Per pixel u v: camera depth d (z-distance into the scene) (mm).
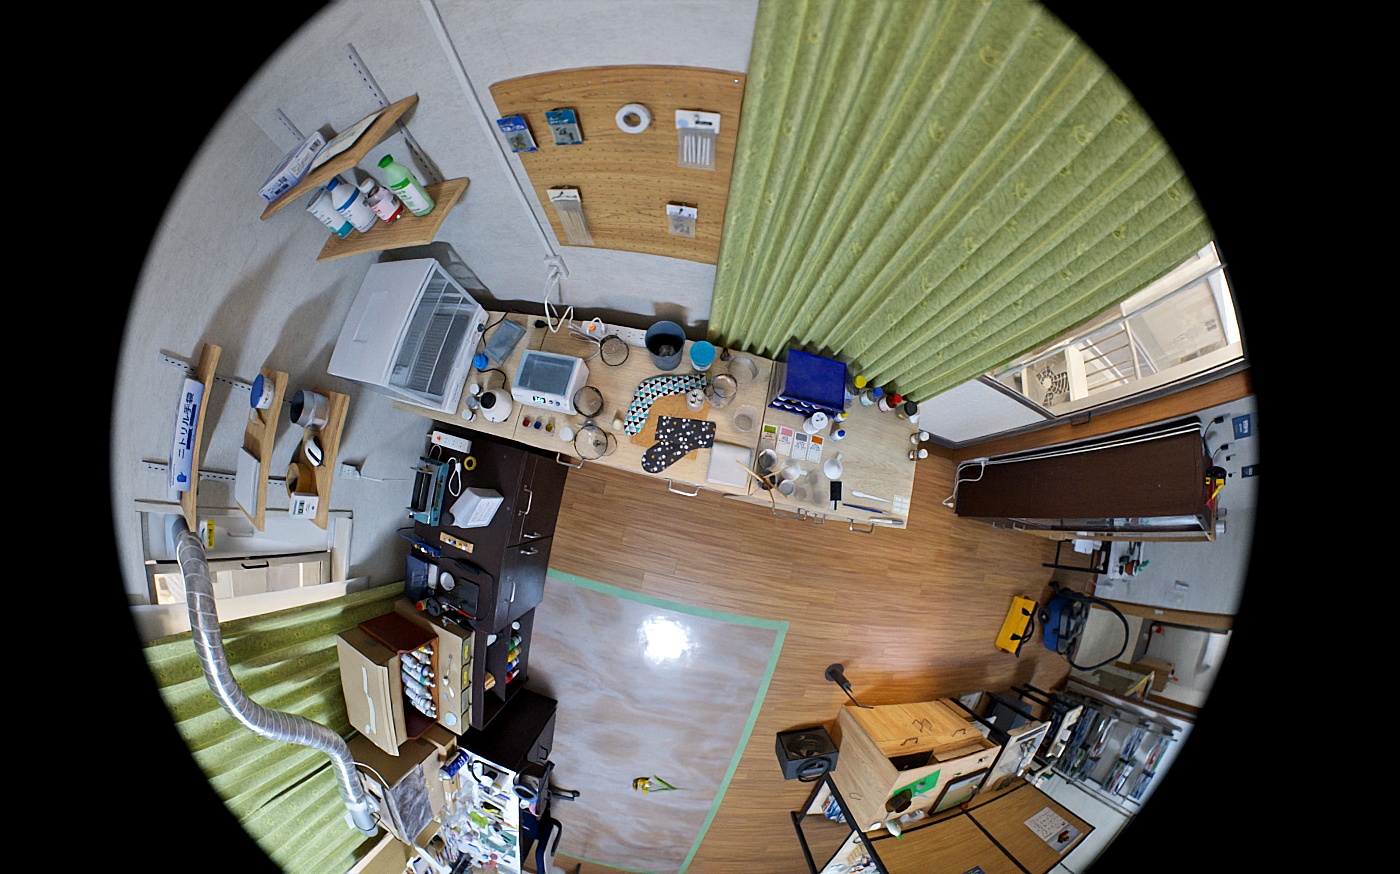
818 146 355
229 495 386
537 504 1472
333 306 686
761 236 589
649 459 1071
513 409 1091
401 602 1102
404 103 261
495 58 250
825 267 625
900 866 594
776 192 467
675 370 1105
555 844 1053
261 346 445
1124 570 1042
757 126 357
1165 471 392
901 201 391
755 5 172
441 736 960
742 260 748
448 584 1193
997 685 1654
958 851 541
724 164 471
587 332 1008
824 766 1362
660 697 1705
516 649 1626
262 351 453
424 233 514
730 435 1082
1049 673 1631
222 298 251
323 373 725
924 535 1807
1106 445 733
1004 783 860
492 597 1189
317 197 365
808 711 1686
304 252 486
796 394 962
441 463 1191
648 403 1080
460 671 1051
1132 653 1521
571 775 1619
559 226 713
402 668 984
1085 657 1614
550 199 586
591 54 273
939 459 1860
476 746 1060
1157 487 429
